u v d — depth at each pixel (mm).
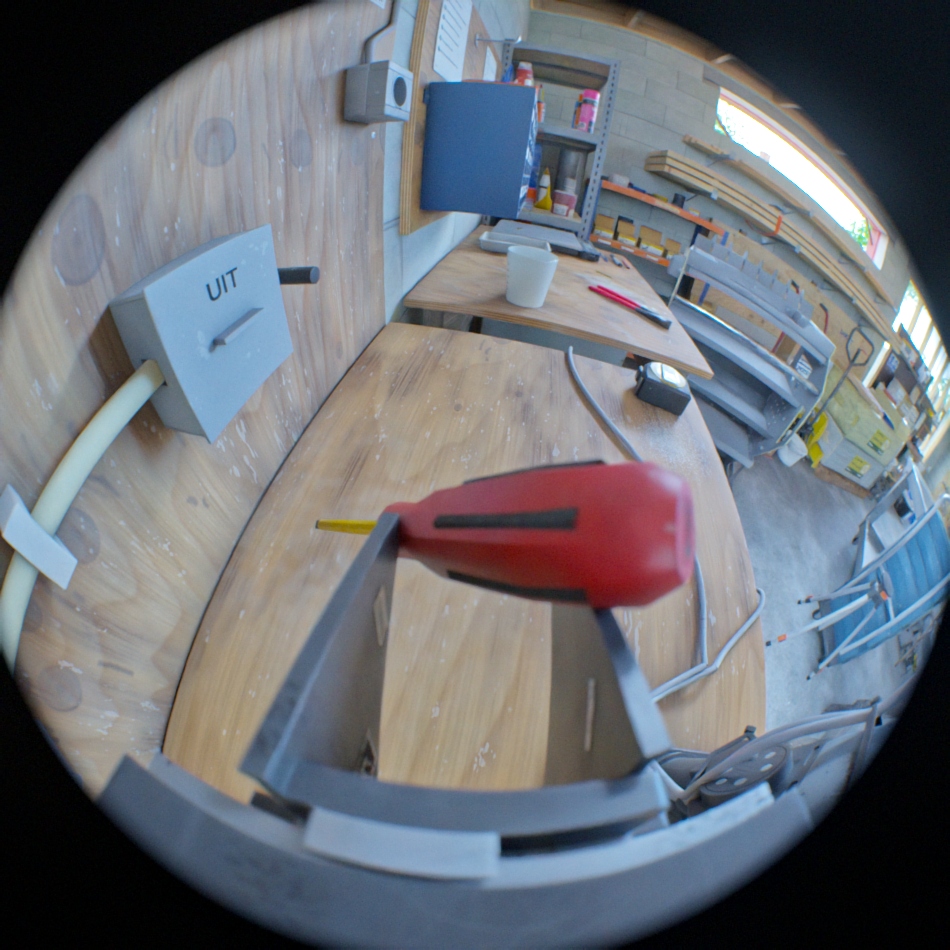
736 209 1181
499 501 66
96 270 65
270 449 280
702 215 1495
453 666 206
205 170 98
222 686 167
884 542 1351
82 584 88
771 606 1077
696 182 1103
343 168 230
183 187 91
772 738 67
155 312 88
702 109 816
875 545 1121
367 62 137
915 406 1267
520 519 59
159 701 134
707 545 281
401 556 104
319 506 275
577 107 763
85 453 77
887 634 445
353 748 52
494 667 207
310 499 278
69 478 69
